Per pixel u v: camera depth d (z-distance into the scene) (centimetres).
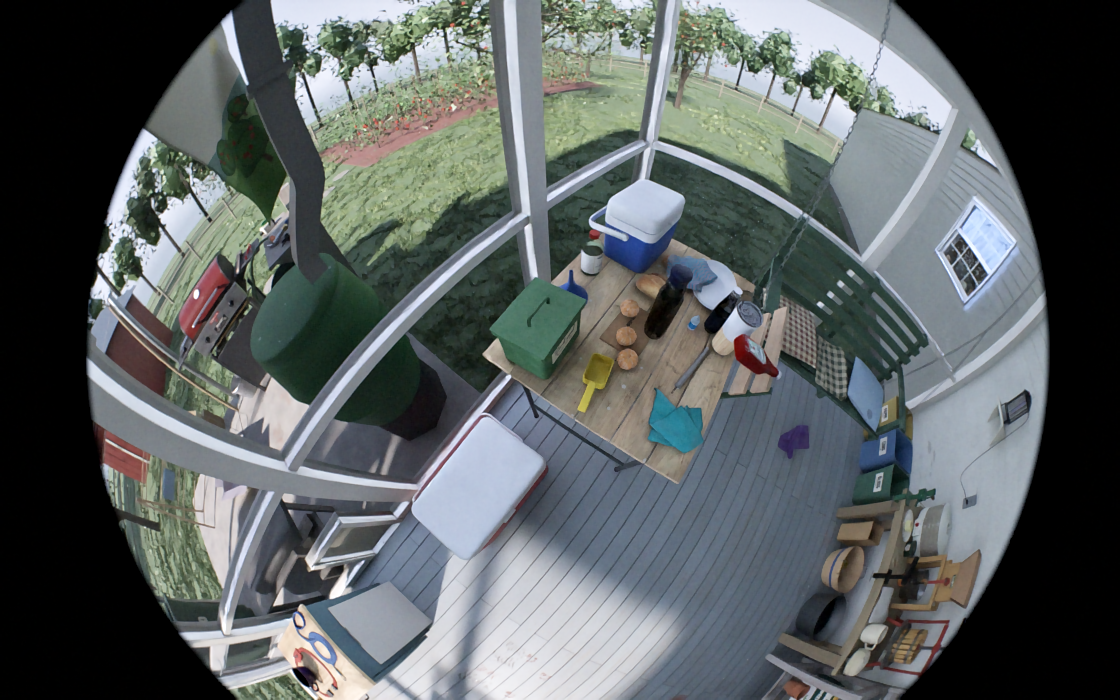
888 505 64.6
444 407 143.7
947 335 71.1
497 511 87.3
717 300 89.7
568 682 70.1
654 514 118.6
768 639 70.2
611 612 93.6
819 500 111.7
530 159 66.2
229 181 27.5
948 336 69.7
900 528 45.1
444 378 152.0
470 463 95.4
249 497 95.2
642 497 123.0
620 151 113.2
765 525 110.0
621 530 115.2
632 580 102.1
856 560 75.0
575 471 129.6
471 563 104.9
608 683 69.1
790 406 143.8
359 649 40.4
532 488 110.2
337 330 63.3
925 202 35.6
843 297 99.2
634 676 70.9
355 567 88.8
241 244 310.4
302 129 21.9
